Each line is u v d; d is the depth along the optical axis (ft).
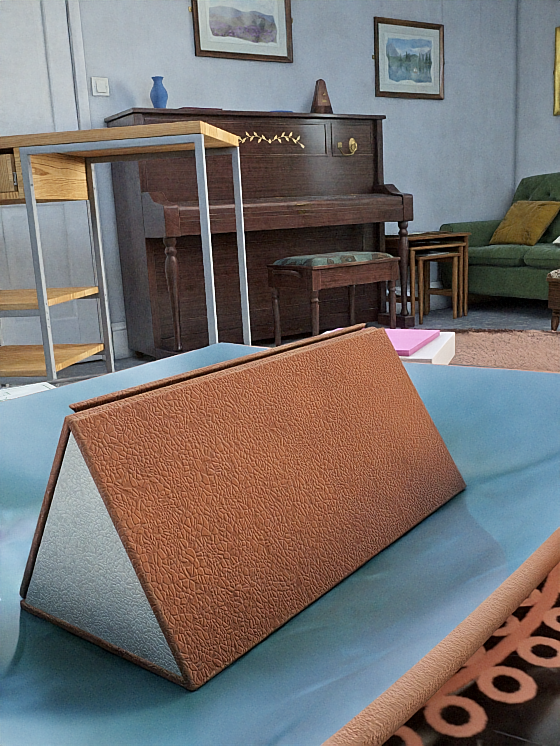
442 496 0.922
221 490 0.687
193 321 12.358
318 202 12.306
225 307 12.649
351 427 0.859
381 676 0.451
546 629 0.696
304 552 0.724
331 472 0.801
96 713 0.548
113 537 0.611
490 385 1.167
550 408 1.083
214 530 0.662
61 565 0.670
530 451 1.032
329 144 13.273
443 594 0.602
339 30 14.430
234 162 8.589
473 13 16.244
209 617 0.619
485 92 16.791
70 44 11.747
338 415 0.852
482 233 16.596
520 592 0.533
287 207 11.982
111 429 0.634
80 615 0.666
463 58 16.280
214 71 13.139
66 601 0.677
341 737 0.383
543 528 0.649
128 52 12.261
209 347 1.515
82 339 12.564
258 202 11.765
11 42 11.290
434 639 0.479
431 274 16.716
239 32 13.274
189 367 1.450
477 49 16.465
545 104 16.721
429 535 0.832
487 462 1.038
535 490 0.867
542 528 0.651
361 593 0.710
